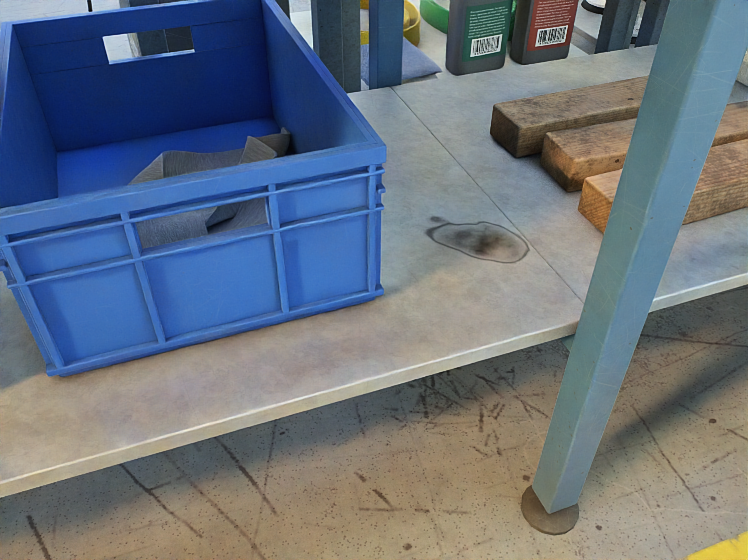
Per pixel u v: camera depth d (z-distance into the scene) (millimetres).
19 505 820
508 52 1428
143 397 555
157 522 803
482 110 944
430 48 1444
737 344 1027
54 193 739
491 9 1262
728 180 724
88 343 556
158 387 563
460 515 811
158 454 876
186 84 837
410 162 837
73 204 469
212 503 823
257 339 605
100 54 779
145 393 558
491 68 1346
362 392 577
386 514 812
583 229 732
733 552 775
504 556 772
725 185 720
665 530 796
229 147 841
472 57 1310
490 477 851
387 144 871
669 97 451
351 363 584
